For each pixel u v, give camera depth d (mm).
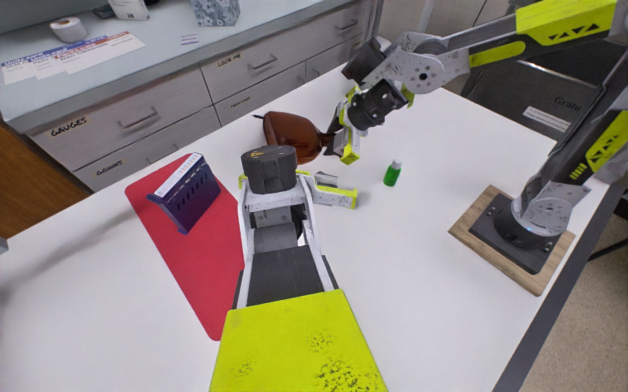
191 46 704
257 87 945
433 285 522
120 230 609
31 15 791
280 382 102
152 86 705
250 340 125
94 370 450
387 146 753
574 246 566
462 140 761
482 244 557
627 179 1298
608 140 336
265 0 887
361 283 527
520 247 533
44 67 652
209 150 758
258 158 263
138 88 685
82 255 574
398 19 1701
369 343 465
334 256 562
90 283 538
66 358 461
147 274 546
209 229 602
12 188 883
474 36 338
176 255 566
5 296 526
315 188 379
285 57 947
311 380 101
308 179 375
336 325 127
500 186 662
